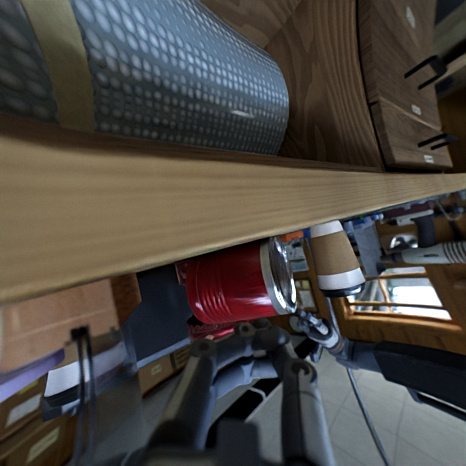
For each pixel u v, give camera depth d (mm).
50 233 66
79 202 72
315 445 120
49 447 2338
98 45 225
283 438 127
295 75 576
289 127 601
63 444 2557
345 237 362
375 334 2784
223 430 86
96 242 73
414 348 664
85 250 70
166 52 264
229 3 511
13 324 124
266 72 386
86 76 221
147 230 84
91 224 73
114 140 136
